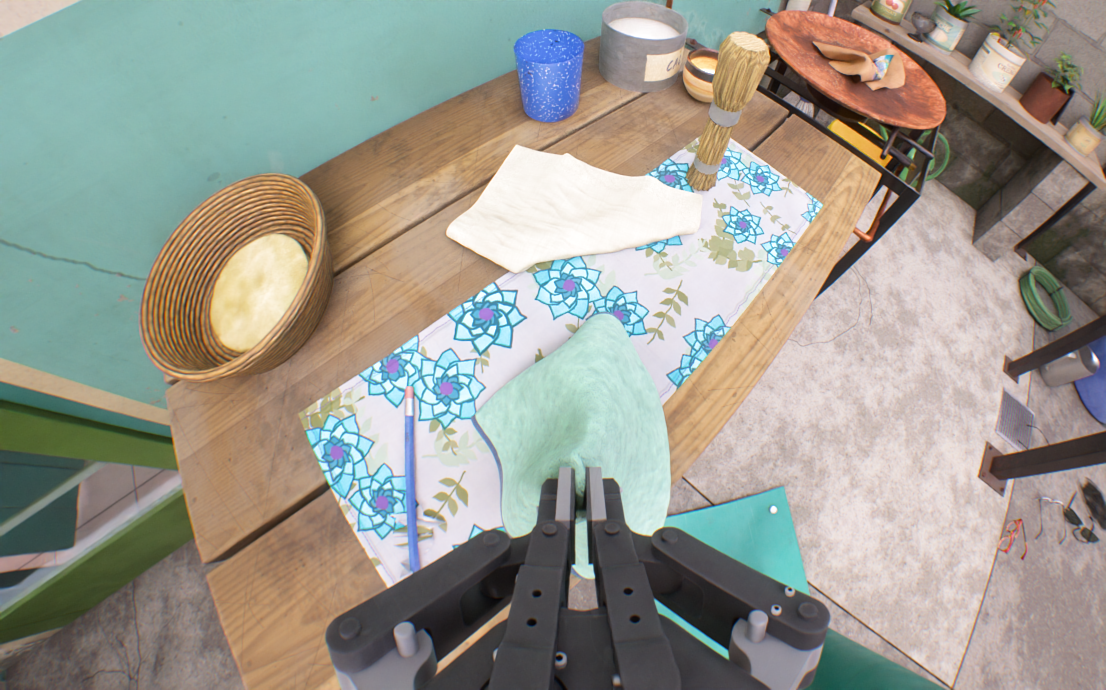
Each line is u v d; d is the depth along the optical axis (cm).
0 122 10.3
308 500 18.2
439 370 26.3
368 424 22.3
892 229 141.9
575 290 32.7
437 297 30.5
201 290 24.6
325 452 20.0
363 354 25.9
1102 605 38.6
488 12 46.2
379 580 15.1
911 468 79.0
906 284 123.8
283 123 33.0
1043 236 130.0
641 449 19.6
